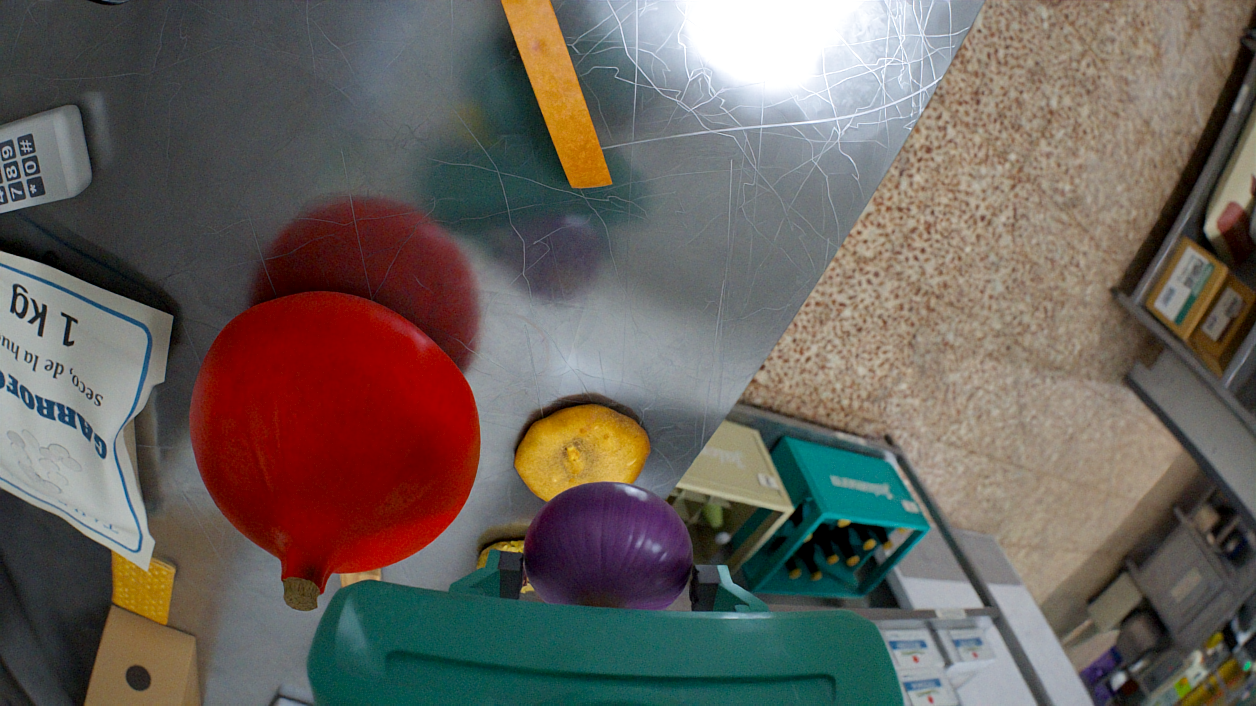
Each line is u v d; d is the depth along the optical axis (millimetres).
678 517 269
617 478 429
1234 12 1170
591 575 251
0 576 405
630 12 283
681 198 341
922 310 1560
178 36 240
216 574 447
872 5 295
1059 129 1328
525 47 260
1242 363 1172
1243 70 1292
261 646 515
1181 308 1438
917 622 1111
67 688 564
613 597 251
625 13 283
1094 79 1261
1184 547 2699
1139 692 4487
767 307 390
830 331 1540
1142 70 1260
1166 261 1502
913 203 1380
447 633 192
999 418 1886
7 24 198
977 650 1159
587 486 267
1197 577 2531
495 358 376
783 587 1513
